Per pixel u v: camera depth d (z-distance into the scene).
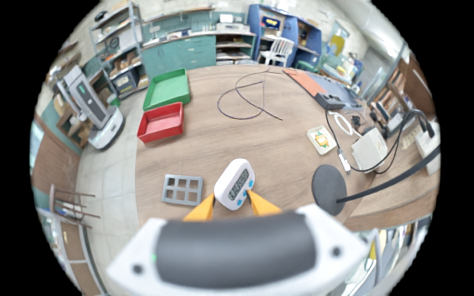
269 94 0.303
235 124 0.237
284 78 0.378
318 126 0.265
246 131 0.231
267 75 0.370
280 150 0.218
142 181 0.167
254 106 0.270
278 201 0.174
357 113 0.380
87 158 0.834
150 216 0.144
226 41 1.497
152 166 0.182
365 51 1.306
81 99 0.351
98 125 0.706
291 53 1.573
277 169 0.199
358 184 0.195
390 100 0.591
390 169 0.144
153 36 0.950
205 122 0.235
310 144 0.233
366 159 0.199
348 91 0.443
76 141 0.682
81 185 0.642
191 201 0.164
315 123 0.269
